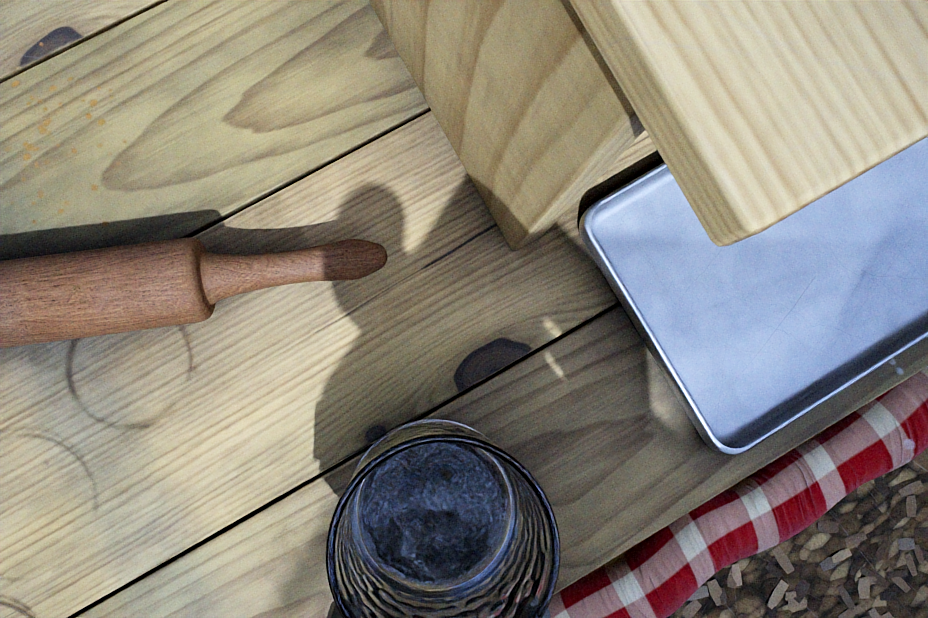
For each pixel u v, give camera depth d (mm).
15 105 355
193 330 350
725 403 358
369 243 332
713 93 127
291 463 347
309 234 357
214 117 359
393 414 351
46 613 335
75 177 353
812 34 128
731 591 1186
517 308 359
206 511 343
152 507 342
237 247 354
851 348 364
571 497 352
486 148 304
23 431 342
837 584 1196
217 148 358
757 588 1188
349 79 364
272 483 345
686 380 358
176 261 313
